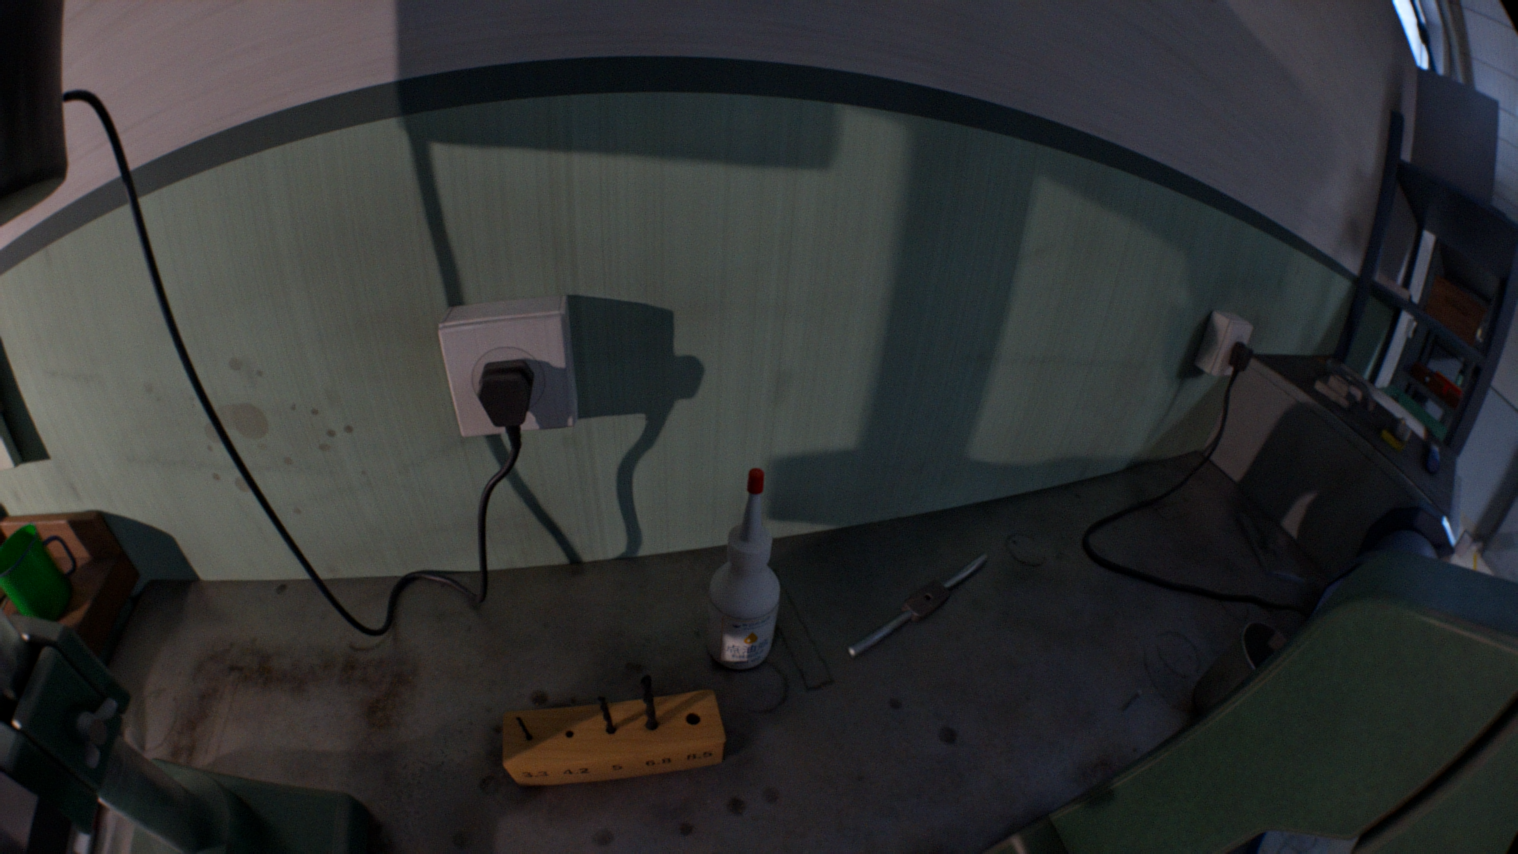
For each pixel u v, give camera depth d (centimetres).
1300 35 29.4
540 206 32.1
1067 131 35.9
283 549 41.3
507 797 29.9
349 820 23.4
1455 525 24.6
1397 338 100.6
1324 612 10.1
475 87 26.7
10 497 25.2
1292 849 17.2
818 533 54.6
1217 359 53.1
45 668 8.3
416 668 37.8
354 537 42.6
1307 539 48.7
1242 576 45.8
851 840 28.6
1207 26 29.9
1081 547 52.3
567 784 31.5
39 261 18.1
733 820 30.1
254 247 27.2
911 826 29.1
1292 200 45.5
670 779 32.5
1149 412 60.2
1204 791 13.5
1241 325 50.1
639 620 44.6
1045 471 60.1
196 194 23.4
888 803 30.8
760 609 36.5
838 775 32.9
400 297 32.8
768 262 38.0
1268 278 52.9
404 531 43.6
